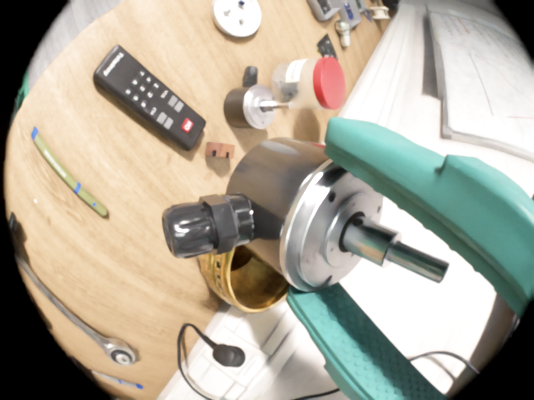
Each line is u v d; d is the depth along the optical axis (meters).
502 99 0.356
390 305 0.266
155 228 0.258
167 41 0.222
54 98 0.123
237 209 0.086
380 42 0.809
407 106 0.502
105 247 0.202
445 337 0.187
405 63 0.550
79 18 0.419
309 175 0.078
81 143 0.168
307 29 0.426
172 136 0.244
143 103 0.205
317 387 0.216
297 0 0.384
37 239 0.114
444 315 0.213
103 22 0.140
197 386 0.215
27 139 0.096
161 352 0.258
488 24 0.737
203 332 0.335
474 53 0.527
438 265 0.059
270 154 0.097
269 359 0.238
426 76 0.552
